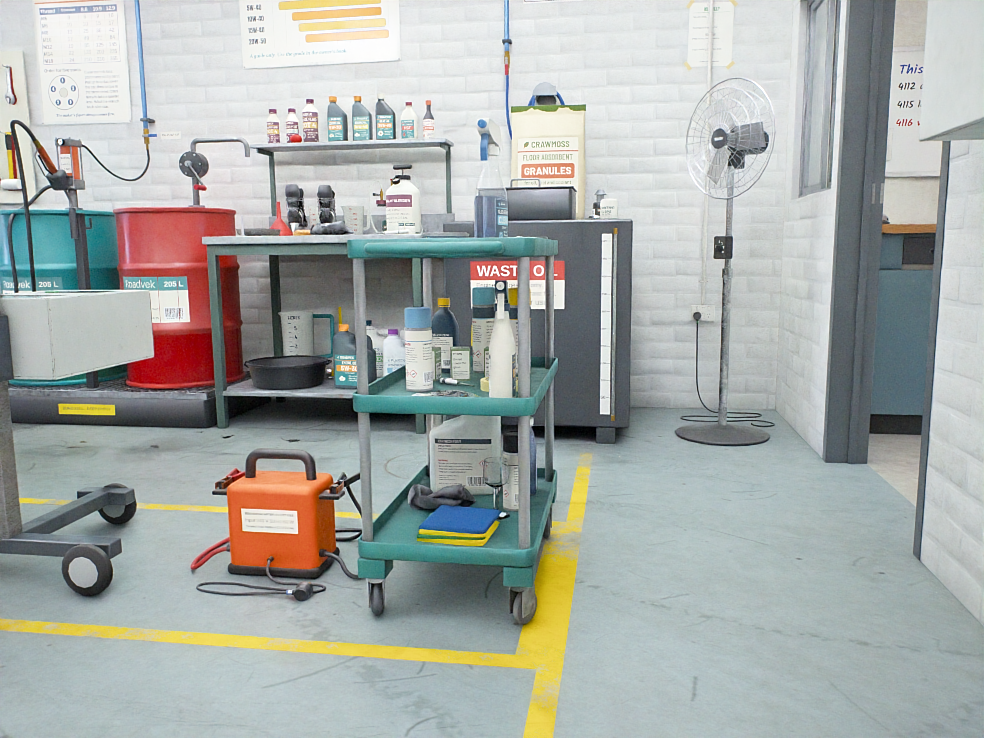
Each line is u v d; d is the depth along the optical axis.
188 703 1.482
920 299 3.397
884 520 2.440
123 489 2.405
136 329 2.299
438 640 1.713
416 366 1.921
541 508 2.082
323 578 2.044
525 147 3.808
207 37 4.300
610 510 2.556
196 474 3.015
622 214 4.097
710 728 1.390
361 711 1.451
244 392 3.751
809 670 1.578
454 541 1.831
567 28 4.006
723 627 1.760
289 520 2.024
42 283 3.951
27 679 1.571
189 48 4.324
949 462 1.946
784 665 1.598
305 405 4.353
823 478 2.889
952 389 1.935
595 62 4.009
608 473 2.978
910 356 3.436
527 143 3.805
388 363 3.752
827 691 1.503
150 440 3.570
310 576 2.034
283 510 2.023
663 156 4.025
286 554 2.040
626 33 3.967
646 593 1.938
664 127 4.003
